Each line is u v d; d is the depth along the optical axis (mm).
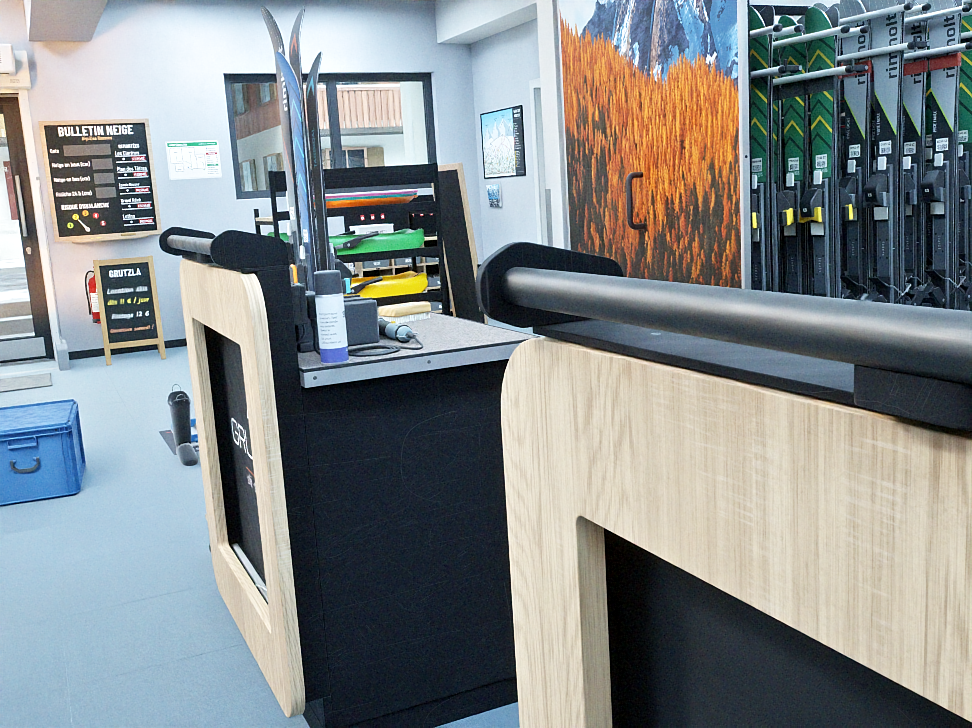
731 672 798
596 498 822
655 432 729
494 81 9120
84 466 4716
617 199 3379
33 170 7937
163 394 6495
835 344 511
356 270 8992
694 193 2992
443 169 5586
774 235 3018
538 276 809
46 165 8003
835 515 571
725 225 2880
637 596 916
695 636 838
